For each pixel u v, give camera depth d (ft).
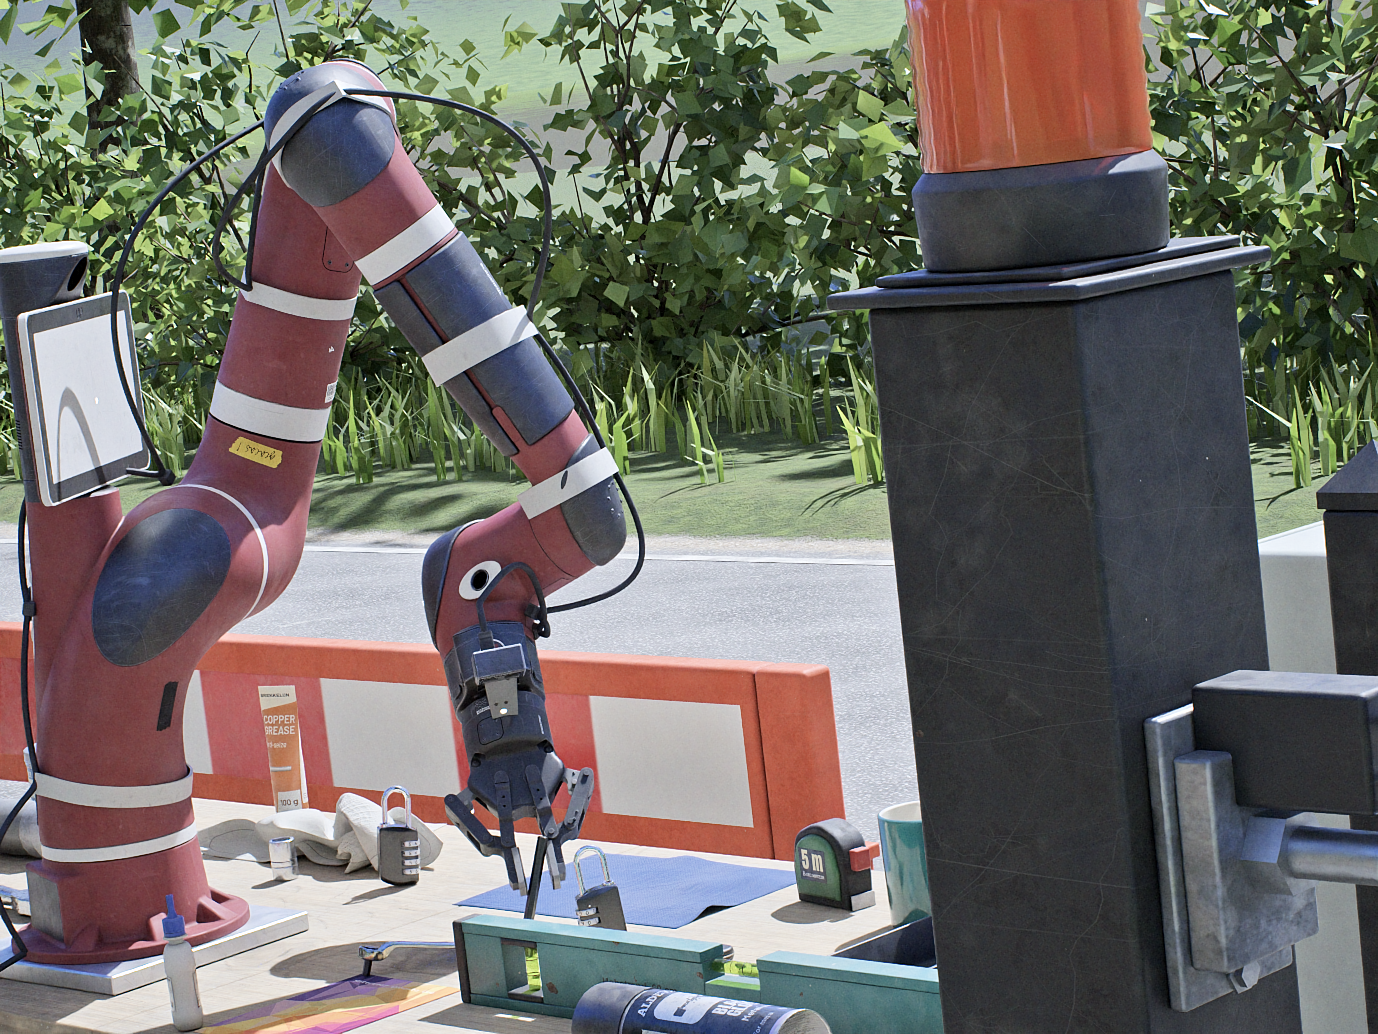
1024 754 4.247
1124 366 4.148
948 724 4.324
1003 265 4.170
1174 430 4.220
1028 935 4.292
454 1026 8.942
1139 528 4.171
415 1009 9.151
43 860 10.036
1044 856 4.252
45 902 9.999
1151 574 4.189
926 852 4.387
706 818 11.660
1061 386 4.112
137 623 9.735
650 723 11.771
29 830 11.468
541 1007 8.953
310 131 9.647
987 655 4.262
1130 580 4.160
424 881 10.634
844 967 8.226
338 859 11.035
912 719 4.366
